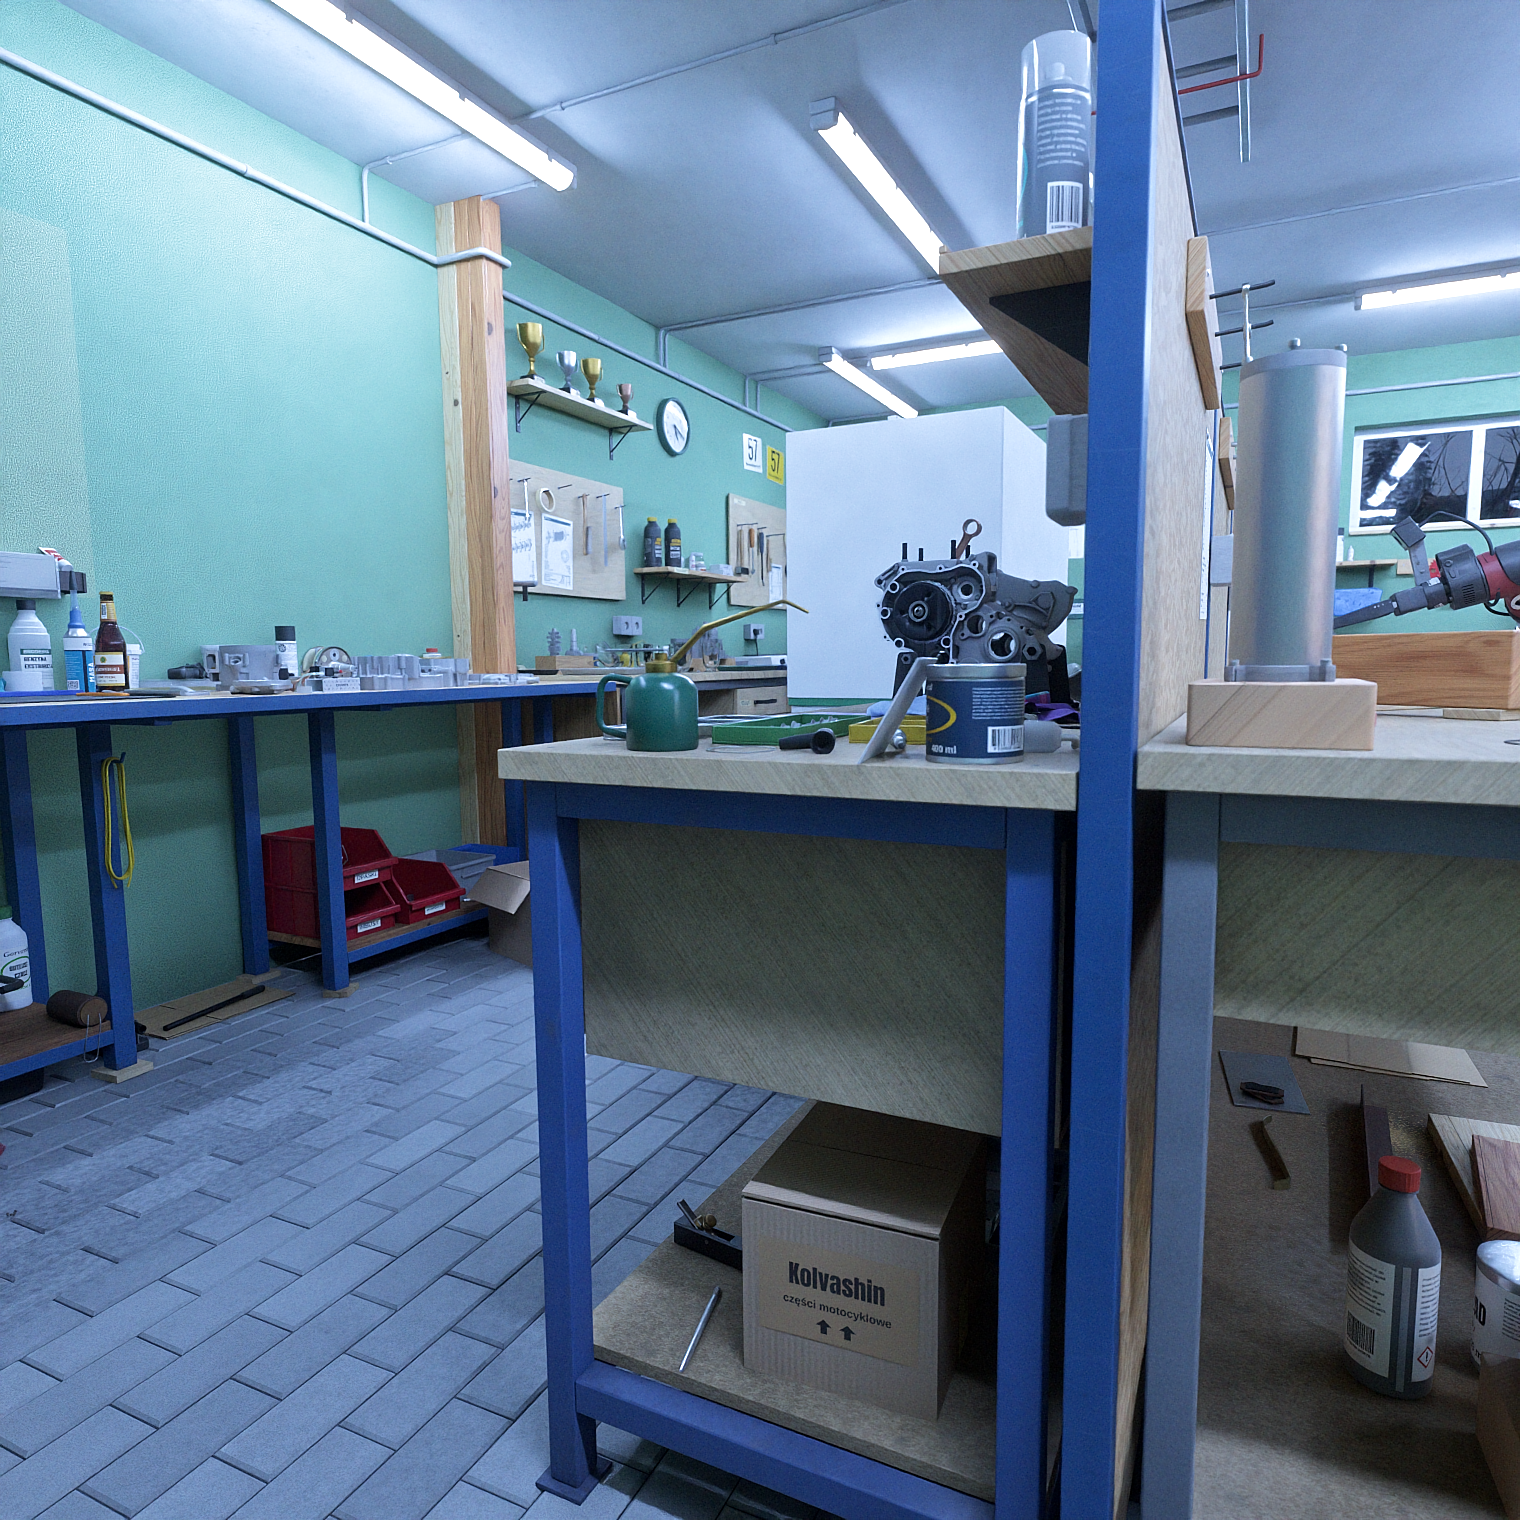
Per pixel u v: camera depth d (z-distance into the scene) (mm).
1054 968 864
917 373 5837
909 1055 983
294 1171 1895
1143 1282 1136
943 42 2700
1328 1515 927
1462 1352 1141
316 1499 1149
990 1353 1147
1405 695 1145
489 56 2742
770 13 2572
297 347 3151
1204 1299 1240
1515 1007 740
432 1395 1312
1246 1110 1753
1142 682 865
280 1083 2291
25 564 2401
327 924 2859
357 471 3378
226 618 2972
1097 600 780
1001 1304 899
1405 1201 1067
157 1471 1192
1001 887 925
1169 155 891
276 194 3064
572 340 4385
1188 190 1080
